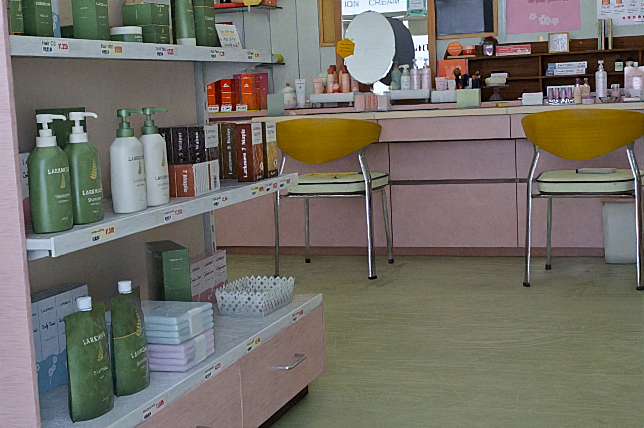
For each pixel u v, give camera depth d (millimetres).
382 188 4875
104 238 1879
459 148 5014
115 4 2475
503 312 3801
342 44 5216
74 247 1785
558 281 4334
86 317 1857
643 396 2728
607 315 3674
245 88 5376
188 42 2452
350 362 3207
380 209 5182
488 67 5253
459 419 2612
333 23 5496
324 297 4233
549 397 2758
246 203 5414
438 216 5091
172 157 2594
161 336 2127
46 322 2028
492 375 2991
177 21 2446
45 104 2195
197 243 2893
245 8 5528
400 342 3428
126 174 2055
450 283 4403
